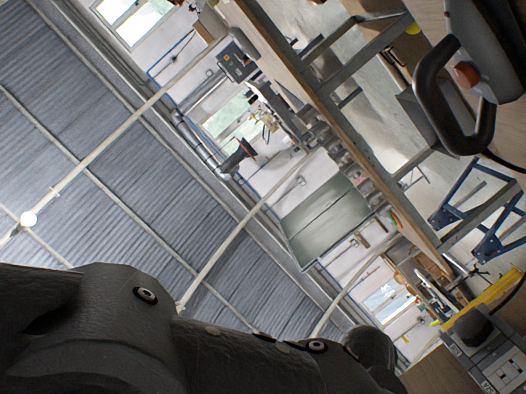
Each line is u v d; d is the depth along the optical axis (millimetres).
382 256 8933
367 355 110
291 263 8238
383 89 4218
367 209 5521
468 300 9675
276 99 4853
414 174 5743
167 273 7005
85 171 6464
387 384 103
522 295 728
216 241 7577
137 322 51
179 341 55
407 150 5139
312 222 6257
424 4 544
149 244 6915
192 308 7129
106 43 7161
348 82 5176
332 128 1967
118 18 7125
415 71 453
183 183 7355
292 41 5819
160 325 54
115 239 6600
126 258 6632
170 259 7075
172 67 7410
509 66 440
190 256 7273
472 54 440
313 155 8201
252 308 7814
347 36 3981
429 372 744
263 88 4741
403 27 1889
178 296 7027
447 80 2182
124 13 7115
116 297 54
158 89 7485
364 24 2611
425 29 591
